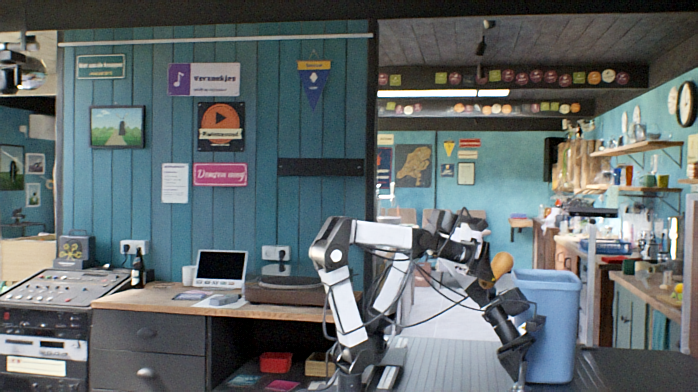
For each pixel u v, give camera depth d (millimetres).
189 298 2955
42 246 5434
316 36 3258
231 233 3378
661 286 3573
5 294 3053
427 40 4649
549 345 1823
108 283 3164
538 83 5533
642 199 5672
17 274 5486
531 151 10217
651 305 3260
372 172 3233
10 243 5491
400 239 1610
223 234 3387
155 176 3449
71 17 3529
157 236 3456
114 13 3481
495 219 10347
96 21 3502
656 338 3301
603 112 7258
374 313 1958
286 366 3076
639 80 5381
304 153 3296
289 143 3308
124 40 3463
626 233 6209
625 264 4036
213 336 2811
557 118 10083
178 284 3352
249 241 3362
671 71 4765
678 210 4685
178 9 3412
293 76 3295
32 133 8052
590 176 6960
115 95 3481
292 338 3315
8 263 5500
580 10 3040
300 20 3291
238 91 3345
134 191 3474
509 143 10276
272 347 3336
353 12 3240
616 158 6712
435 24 4165
